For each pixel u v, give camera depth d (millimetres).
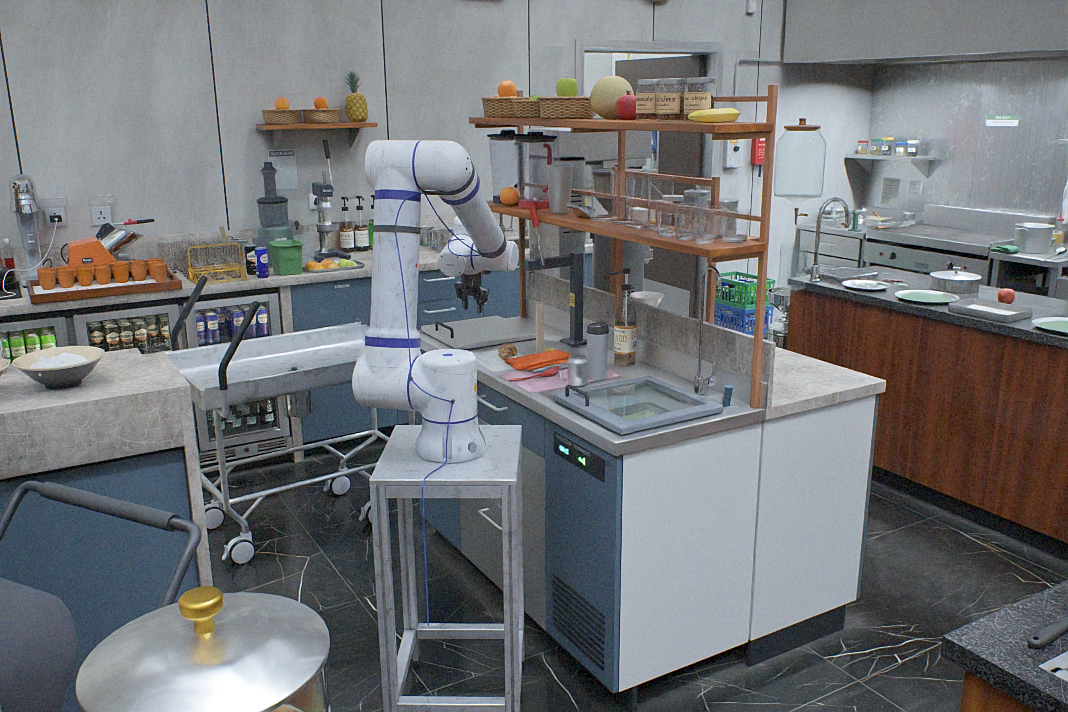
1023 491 3758
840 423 2961
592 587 2742
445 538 3893
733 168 6566
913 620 3273
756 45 6415
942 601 3394
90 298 4070
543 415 2822
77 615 2345
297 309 4568
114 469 2309
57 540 2279
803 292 4643
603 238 3507
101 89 4462
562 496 2820
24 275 4425
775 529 2921
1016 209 6206
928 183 6760
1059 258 5375
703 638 2868
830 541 3075
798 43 6360
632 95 2915
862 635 3186
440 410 2528
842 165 7106
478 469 2504
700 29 6147
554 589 2948
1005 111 6174
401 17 5117
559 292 3703
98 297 4086
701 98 2564
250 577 3614
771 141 2542
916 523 4011
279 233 4808
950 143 6560
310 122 4846
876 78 7019
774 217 6874
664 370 3143
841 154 7073
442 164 2490
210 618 697
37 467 2190
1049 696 1435
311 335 4219
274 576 3619
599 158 3671
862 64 6966
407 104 5250
